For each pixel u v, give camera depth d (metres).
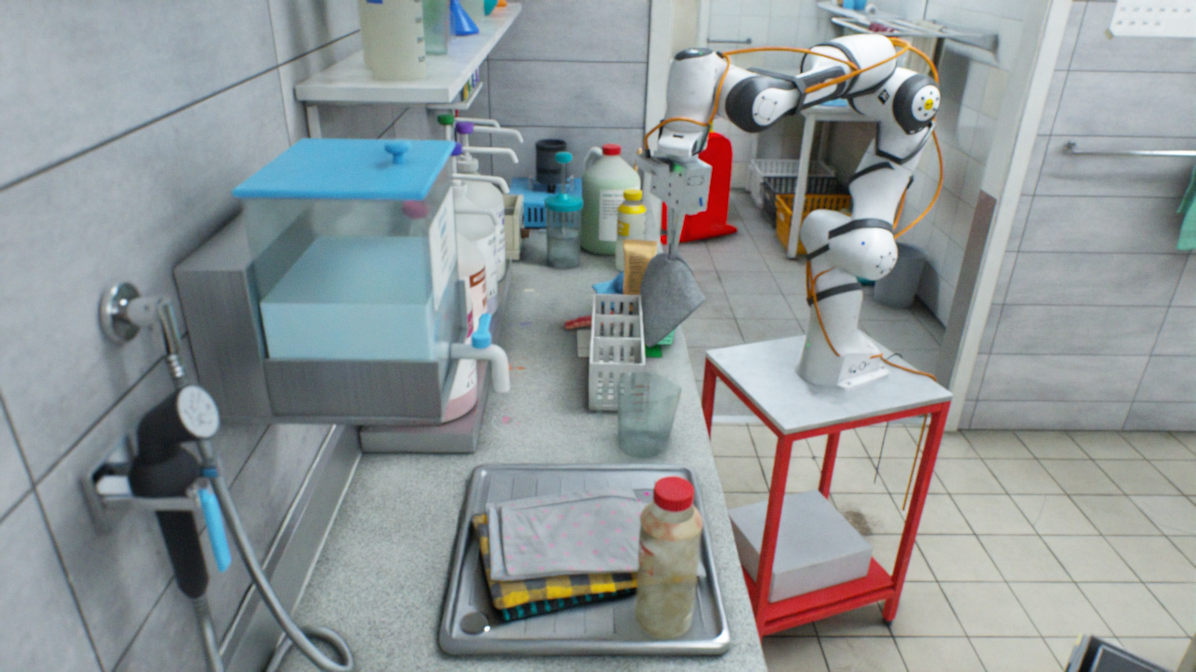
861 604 2.093
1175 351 2.919
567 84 2.458
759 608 1.948
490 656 0.966
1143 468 2.861
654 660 0.966
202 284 0.755
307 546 1.077
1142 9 2.382
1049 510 2.639
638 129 2.523
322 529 1.139
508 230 2.075
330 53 1.221
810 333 1.873
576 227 2.343
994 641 2.141
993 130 3.440
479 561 1.100
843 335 1.832
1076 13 2.386
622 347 1.630
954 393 2.973
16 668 0.549
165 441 0.613
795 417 1.751
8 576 0.540
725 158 4.700
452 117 1.901
